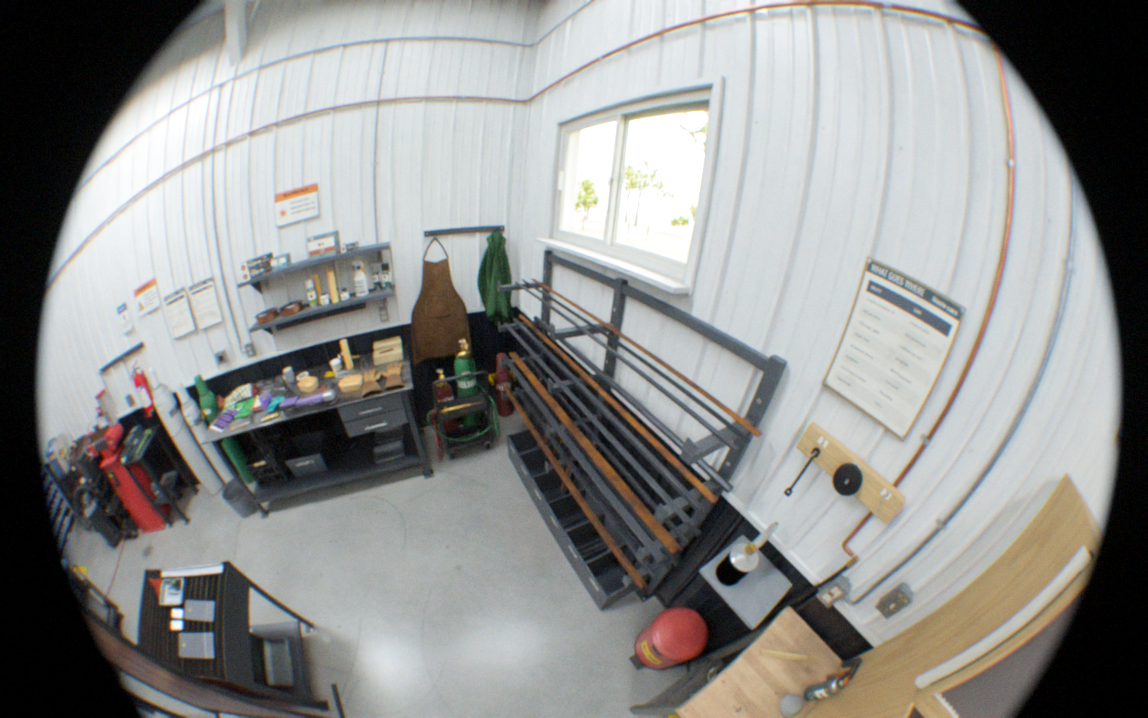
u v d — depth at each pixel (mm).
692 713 569
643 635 1343
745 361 955
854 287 562
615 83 1008
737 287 907
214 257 1037
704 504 1174
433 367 2607
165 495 903
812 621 766
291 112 869
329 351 2004
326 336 1937
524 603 1621
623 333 1488
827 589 674
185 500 1265
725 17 445
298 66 648
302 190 1268
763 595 825
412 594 1529
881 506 538
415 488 2235
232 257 1149
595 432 1859
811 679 574
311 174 1254
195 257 905
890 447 549
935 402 419
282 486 1706
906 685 208
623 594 1625
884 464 566
